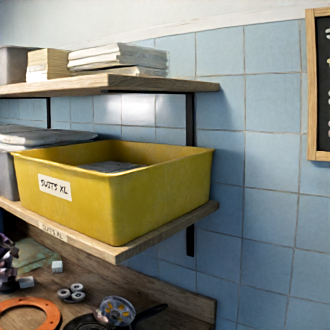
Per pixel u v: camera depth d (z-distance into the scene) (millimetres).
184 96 936
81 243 605
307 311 733
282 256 777
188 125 923
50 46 1340
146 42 1011
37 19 1406
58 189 664
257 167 814
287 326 764
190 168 771
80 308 945
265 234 804
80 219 631
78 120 1226
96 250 579
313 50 700
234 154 851
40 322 841
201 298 902
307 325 731
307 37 706
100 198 584
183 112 940
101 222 591
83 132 1070
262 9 785
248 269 834
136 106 1045
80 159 972
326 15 677
